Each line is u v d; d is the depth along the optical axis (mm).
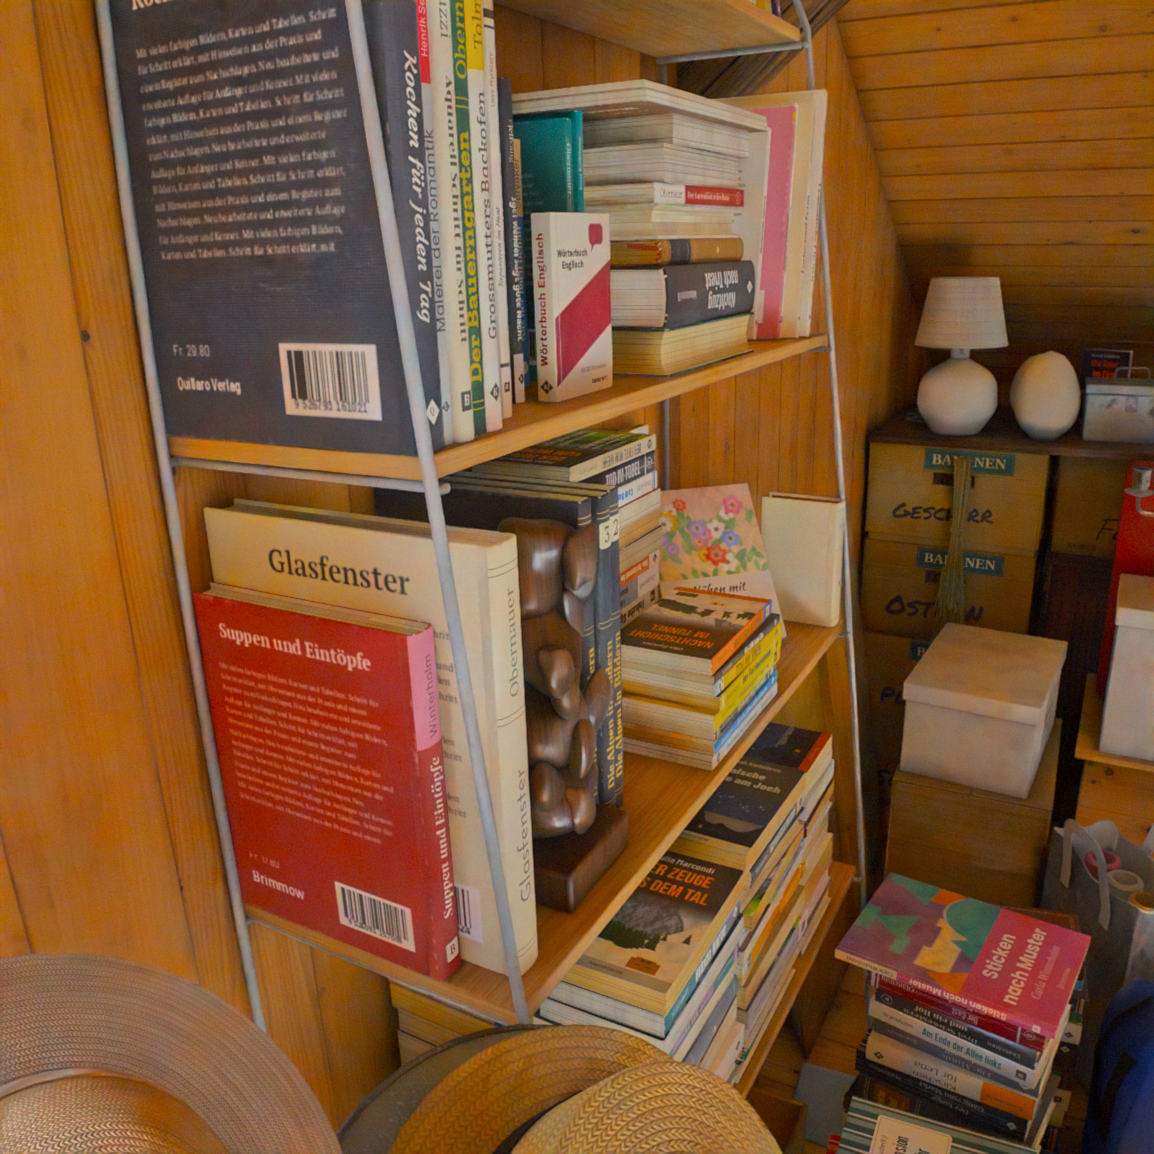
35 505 577
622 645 936
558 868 730
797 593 1267
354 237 524
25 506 571
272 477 741
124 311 612
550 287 696
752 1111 525
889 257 2371
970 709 1834
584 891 743
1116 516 2203
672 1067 515
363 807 653
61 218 566
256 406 595
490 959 673
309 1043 857
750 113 906
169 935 706
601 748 826
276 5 506
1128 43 1660
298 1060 847
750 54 1193
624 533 1004
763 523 1263
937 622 2389
